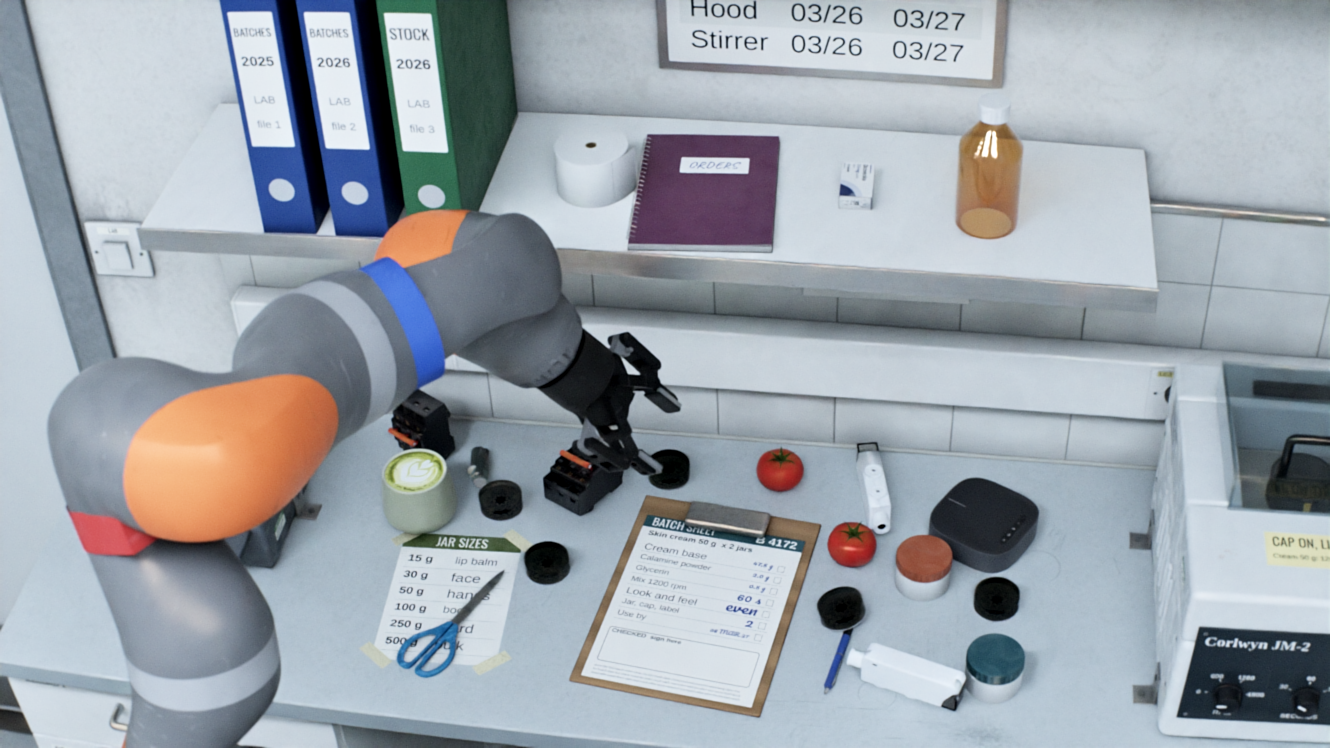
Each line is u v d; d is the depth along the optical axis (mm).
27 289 2511
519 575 2222
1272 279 2098
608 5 2012
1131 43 1937
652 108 2093
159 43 2129
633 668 2096
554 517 2296
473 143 1923
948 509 2235
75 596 2213
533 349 1739
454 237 1680
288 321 1510
